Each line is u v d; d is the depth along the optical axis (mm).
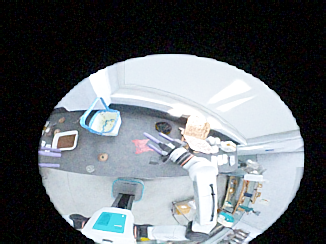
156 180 1310
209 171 171
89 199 731
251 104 255
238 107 342
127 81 187
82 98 106
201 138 506
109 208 329
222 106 387
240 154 2053
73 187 624
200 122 422
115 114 283
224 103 348
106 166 328
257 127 511
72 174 663
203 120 418
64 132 176
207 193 162
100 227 132
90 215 618
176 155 201
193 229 151
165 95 337
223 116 514
